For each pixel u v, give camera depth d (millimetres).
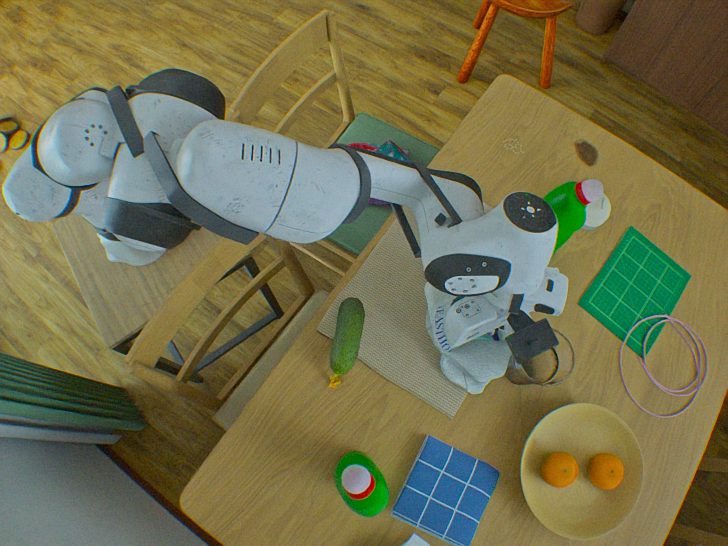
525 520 744
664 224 953
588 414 792
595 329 866
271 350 1104
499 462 778
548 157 1002
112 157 484
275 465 768
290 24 2073
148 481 1375
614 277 903
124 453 1402
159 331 795
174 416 1452
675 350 854
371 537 731
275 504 746
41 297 1576
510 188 970
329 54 2005
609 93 1984
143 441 1418
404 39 2050
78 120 461
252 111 1012
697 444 789
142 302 953
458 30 2085
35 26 2098
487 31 1721
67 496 937
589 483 763
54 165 495
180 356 1393
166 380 845
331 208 483
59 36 2062
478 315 704
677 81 1843
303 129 1853
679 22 1623
